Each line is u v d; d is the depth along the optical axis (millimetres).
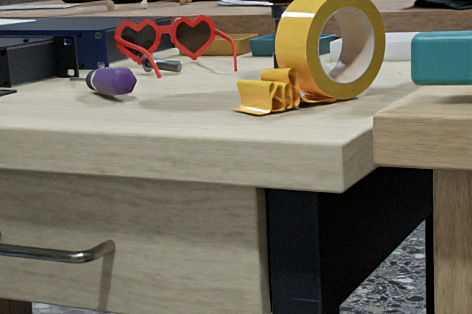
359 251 805
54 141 731
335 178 636
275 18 879
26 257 747
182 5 1476
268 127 693
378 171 841
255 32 1232
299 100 755
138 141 698
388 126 612
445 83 627
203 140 674
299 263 696
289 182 652
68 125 740
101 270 766
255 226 696
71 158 728
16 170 782
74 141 723
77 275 778
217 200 705
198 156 679
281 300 709
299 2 778
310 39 753
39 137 736
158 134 691
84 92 907
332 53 1045
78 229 767
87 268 772
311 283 695
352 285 793
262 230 704
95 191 752
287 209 691
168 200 724
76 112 798
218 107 788
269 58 1099
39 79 996
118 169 711
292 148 645
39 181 774
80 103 844
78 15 1359
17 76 967
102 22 1201
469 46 616
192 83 932
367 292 2427
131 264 752
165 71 1031
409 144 609
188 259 728
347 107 757
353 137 650
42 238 785
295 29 763
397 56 1019
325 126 686
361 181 801
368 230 824
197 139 676
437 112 606
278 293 709
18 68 968
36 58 991
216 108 784
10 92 916
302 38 755
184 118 746
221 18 1249
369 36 795
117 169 711
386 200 866
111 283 764
